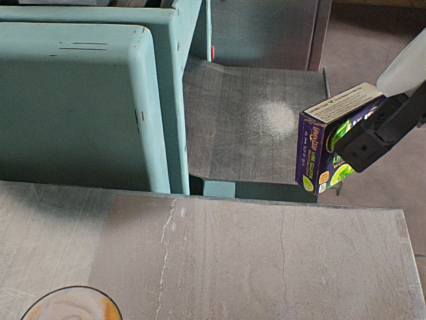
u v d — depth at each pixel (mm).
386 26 2438
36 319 290
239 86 826
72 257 419
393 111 383
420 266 1355
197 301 383
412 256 416
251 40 991
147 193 476
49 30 432
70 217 453
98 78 424
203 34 830
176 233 434
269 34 975
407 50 286
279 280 396
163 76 495
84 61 412
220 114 768
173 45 466
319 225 439
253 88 821
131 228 438
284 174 666
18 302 385
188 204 460
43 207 462
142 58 415
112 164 513
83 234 438
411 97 270
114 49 408
